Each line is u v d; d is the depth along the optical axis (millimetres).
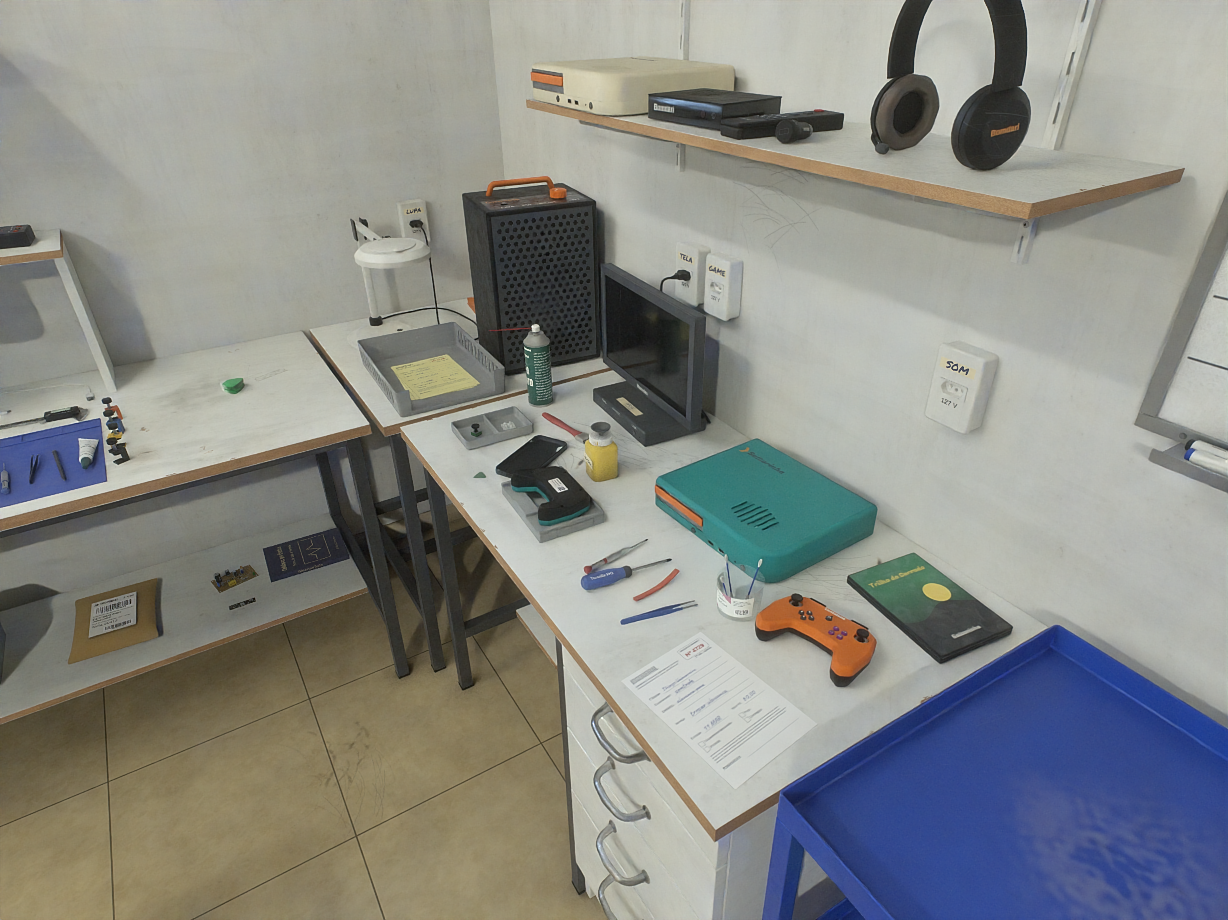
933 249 1103
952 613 1121
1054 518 1061
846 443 1360
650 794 1068
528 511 1340
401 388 1820
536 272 1782
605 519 1358
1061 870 779
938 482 1211
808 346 1373
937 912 745
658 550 1280
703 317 1396
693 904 1044
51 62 1660
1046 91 918
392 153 2080
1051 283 974
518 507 1359
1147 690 943
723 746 946
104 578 2180
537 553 1279
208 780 1830
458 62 2068
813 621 1087
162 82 1766
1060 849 797
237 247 1986
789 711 990
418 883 1608
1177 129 820
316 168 2001
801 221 1304
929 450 1209
